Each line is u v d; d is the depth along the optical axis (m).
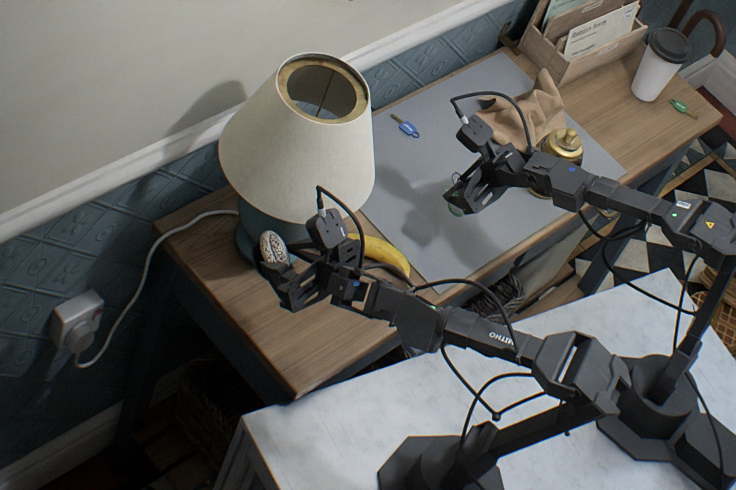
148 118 2.125
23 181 1.988
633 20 2.974
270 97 2.082
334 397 2.245
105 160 2.116
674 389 2.304
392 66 2.636
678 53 2.822
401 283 2.392
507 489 2.228
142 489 2.824
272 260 2.082
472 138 2.330
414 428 2.253
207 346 2.926
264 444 2.144
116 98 2.021
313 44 2.350
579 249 3.688
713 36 4.101
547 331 2.480
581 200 2.252
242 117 2.139
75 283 2.312
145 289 2.523
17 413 2.486
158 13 1.952
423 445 2.225
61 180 2.062
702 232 2.142
